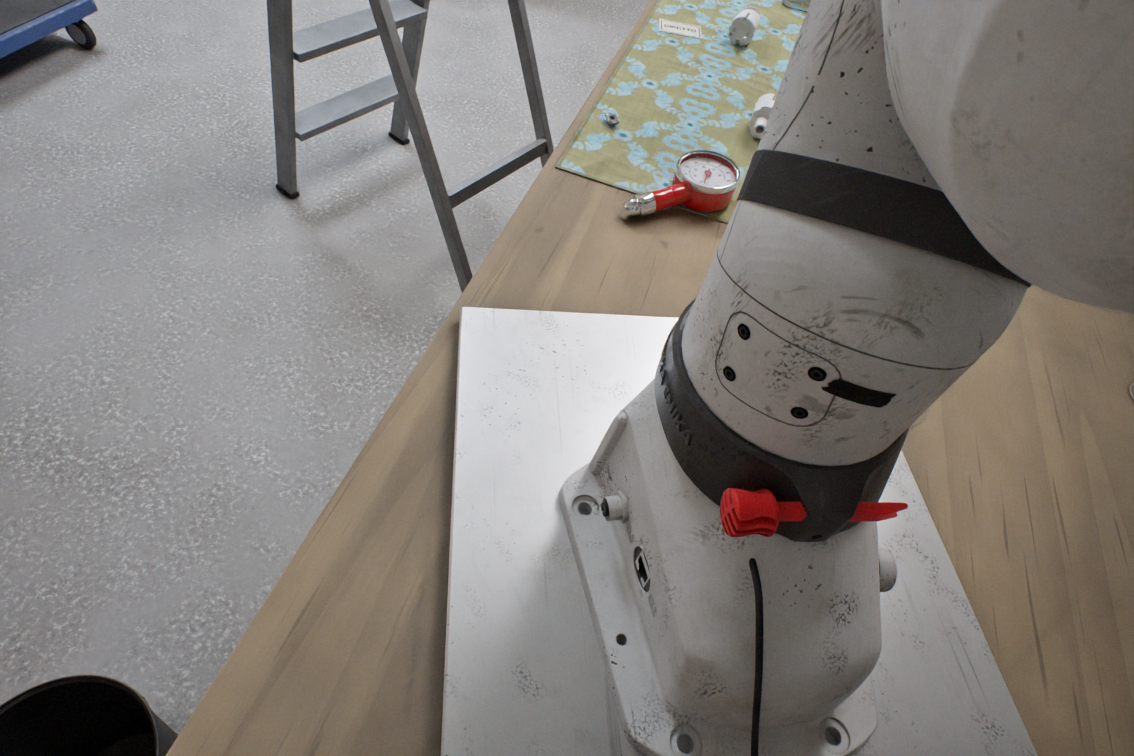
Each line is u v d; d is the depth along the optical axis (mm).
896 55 136
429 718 333
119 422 1341
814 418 253
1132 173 94
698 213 629
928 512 438
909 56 127
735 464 283
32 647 1071
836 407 245
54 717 870
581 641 354
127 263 1607
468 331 479
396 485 410
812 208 224
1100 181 98
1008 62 99
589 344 488
